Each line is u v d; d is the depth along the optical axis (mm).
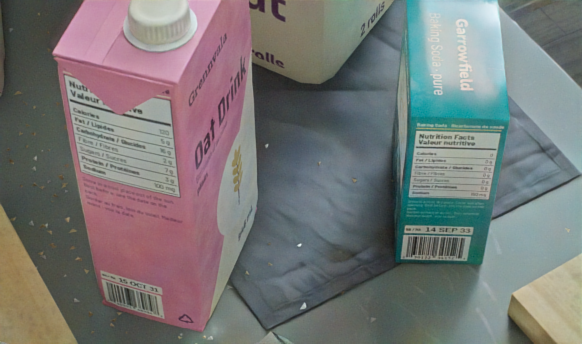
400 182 760
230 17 656
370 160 833
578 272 761
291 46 834
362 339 756
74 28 629
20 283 753
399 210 759
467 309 769
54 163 831
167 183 663
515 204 813
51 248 792
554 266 787
